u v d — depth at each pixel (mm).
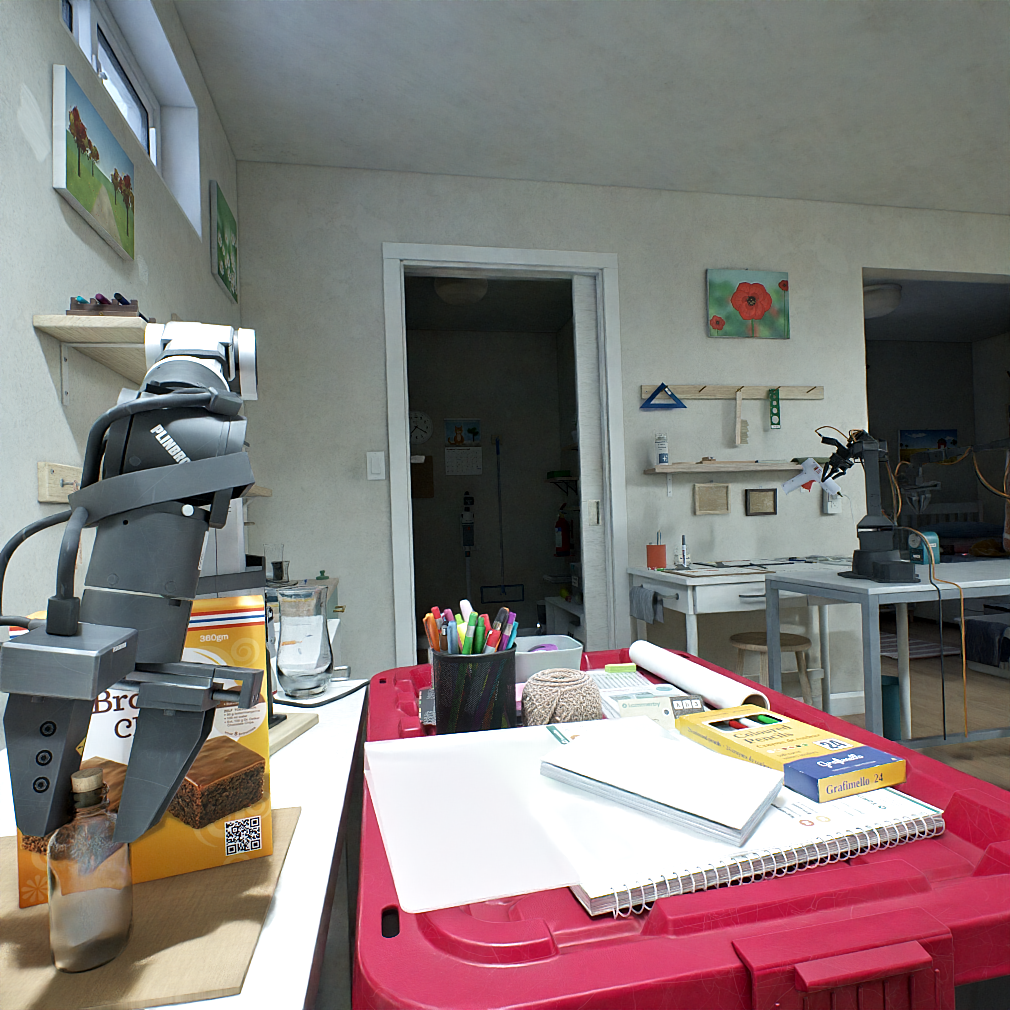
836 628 2993
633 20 1852
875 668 1729
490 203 2691
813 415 2981
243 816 452
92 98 1193
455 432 4875
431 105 2206
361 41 1898
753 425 2920
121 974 341
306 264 2542
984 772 2305
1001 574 1938
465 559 4888
